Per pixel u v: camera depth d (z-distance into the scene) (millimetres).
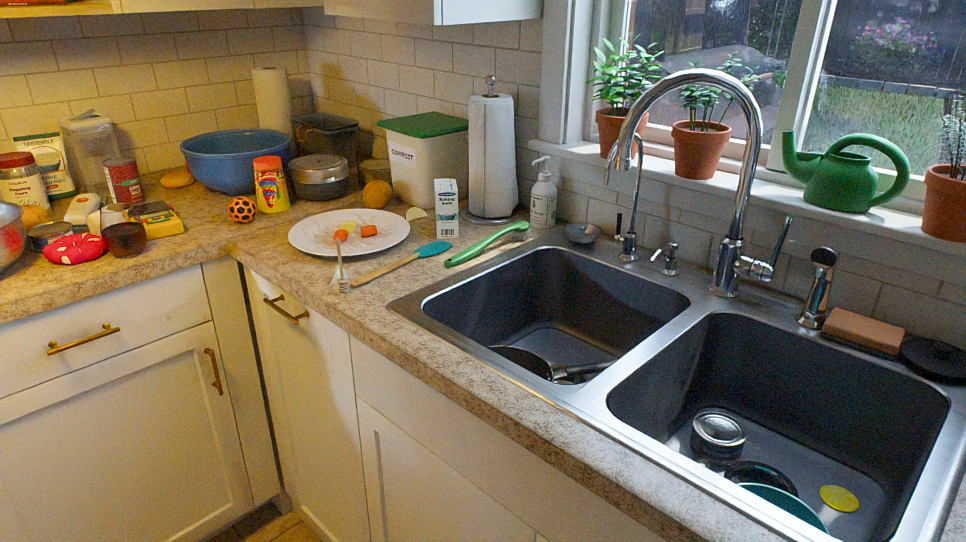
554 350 1338
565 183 1449
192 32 1774
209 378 1468
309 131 1819
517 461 874
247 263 1331
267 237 1387
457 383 906
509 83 1473
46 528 1308
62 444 1277
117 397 1329
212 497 1593
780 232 1047
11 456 1213
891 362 956
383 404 1110
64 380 1233
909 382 932
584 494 793
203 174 1558
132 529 1455
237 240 1371
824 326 1010
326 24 1921
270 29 1934
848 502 956
